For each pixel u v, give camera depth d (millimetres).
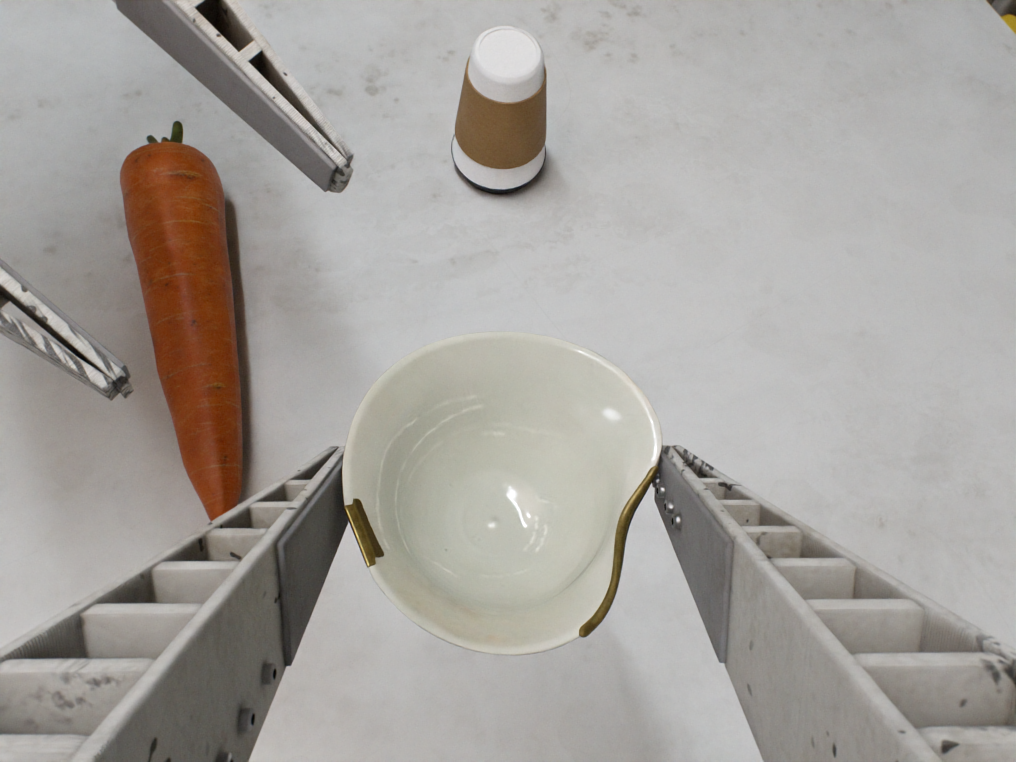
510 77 475
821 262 568
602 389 161
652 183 585
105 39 599
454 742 421
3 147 552
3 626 426
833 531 486
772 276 560
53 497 456
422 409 159
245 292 521
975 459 514
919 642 88
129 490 462
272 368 500
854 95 639
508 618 141
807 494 495
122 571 443
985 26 685
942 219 594
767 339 538
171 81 588
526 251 552
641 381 518
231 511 119
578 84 619
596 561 146
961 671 76
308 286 526
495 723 426
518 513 169
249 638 97
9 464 462
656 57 638
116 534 451
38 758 62
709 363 527
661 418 508
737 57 646
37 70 582
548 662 441
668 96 622
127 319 506
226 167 560
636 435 157
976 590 478
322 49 613
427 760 416
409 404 157
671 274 554
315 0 634
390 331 518
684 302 545
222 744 88
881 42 667
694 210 578
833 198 593
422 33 628
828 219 585
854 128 624
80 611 86
